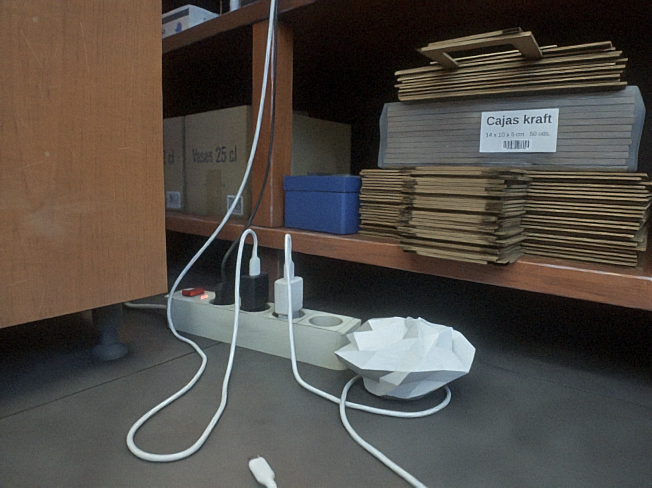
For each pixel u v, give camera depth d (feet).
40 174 1.088
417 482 0.882
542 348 1.670
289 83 2.042
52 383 1.283
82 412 1.131
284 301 1.551
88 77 1.156
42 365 1.404
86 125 1.168
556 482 0.894
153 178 1.354
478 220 1.263
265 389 1.307
